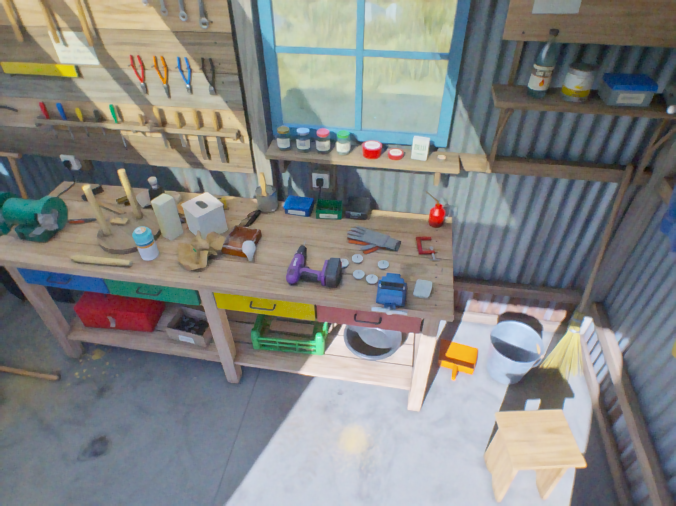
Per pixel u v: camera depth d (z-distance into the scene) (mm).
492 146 2007
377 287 1903
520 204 2280
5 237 2189
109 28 1949
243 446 2285
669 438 1808
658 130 1832
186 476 2177
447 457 2229
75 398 2499
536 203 2260
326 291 1889
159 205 2014
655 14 1572
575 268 2478
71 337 2560
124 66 2056
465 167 2124
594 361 2562
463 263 2597
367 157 2049
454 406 2434
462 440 2292
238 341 2532
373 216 2275
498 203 2291
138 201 2346
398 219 2254
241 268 2001
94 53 2037
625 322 2246
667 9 1556
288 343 2474
